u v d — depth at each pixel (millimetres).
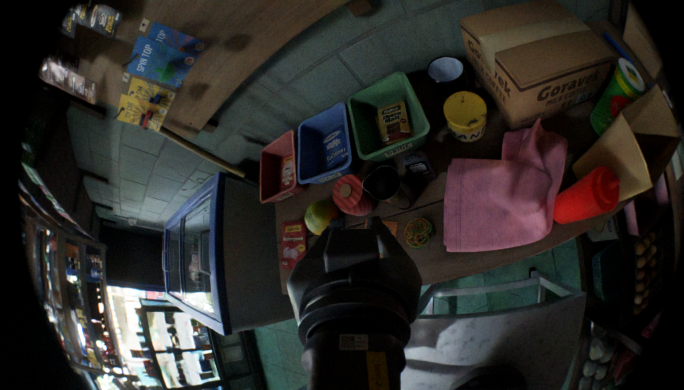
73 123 190
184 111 394
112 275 900
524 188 268
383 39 373
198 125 456
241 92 439
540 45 181
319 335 79
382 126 463
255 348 1500
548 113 263
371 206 404
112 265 941
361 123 466
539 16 178
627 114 82
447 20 322
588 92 191
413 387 393
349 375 62
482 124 310
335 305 89
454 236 337
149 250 1411
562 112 259
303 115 572
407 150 416
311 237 506
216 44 273
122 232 1168
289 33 301
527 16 193
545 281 491
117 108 293
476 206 330
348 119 478
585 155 184
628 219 218
